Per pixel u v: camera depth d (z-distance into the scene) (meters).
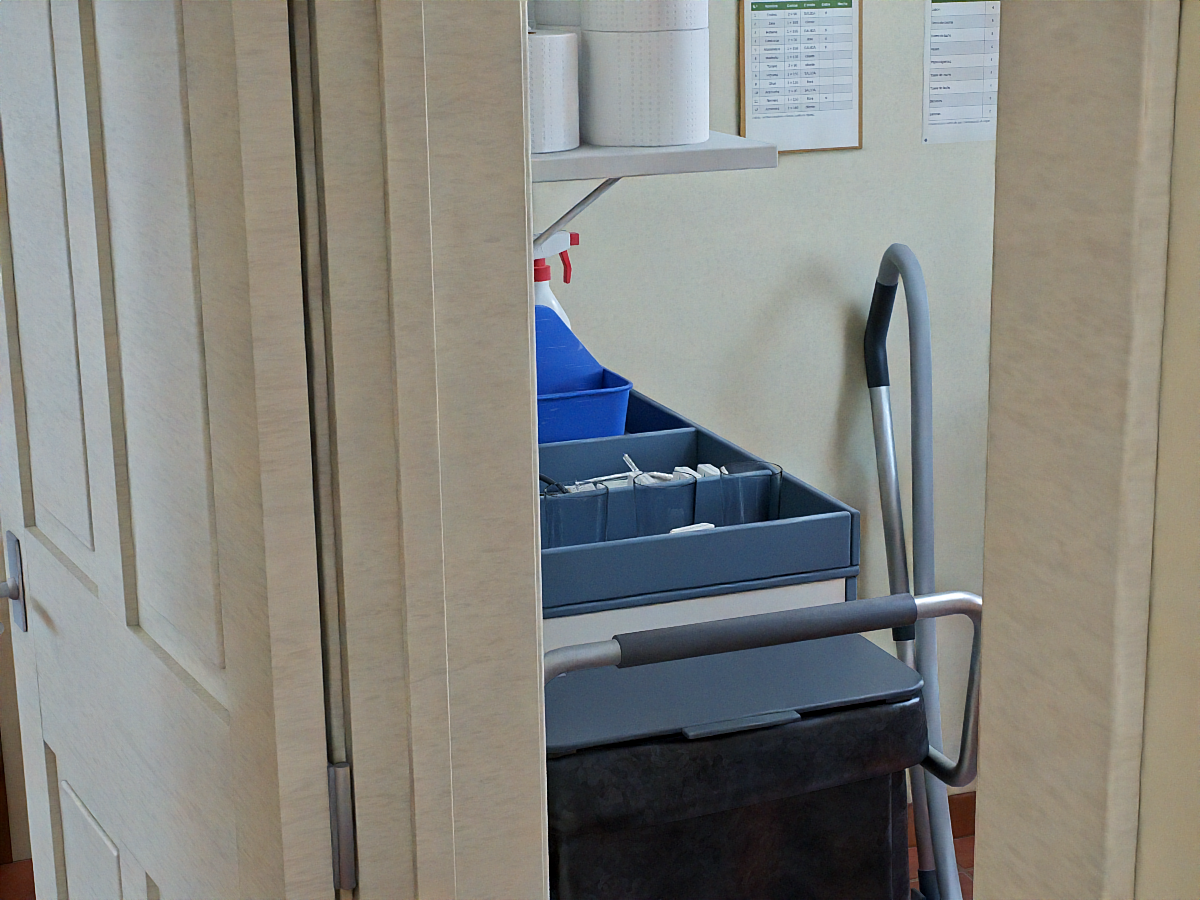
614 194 3.425
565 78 1.770
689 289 3.513
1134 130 0.544
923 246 3.655
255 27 1.418
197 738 1.724
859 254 3.613
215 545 1.640
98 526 1.920
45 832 2.311
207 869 1.752
